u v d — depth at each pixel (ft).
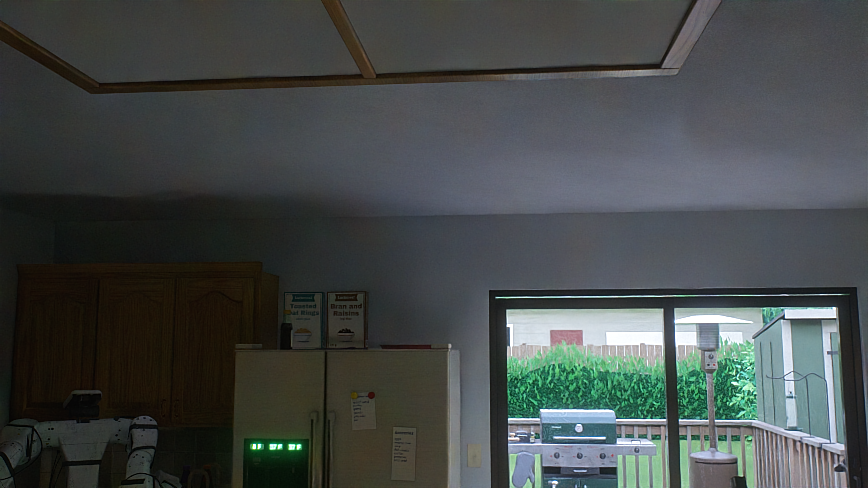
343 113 7.590
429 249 13.527
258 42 4.986
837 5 5.189
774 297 13.027
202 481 11.819
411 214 13.481
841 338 12.849
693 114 7.645
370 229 13.668
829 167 9.952
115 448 13.578
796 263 12.928
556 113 7.603
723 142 8.708
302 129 8.151
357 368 10.836
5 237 12.817
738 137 8.499
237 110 7.487
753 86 6.817
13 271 13.012
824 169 10.065
